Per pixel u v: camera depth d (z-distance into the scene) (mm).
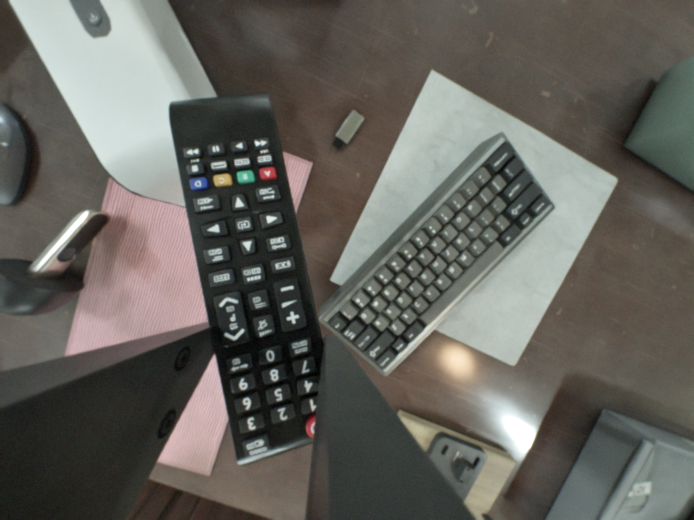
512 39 257
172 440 284
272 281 98
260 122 101
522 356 297
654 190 282
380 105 258
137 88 143
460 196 232
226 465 294
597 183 277
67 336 269
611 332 299
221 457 293
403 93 258
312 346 99
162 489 996
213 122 98
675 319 301
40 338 268
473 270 250
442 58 256
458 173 241
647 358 305
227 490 298
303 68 251
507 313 289
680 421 318
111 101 142
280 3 243
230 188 98
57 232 257
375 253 261
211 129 98
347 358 75
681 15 262
